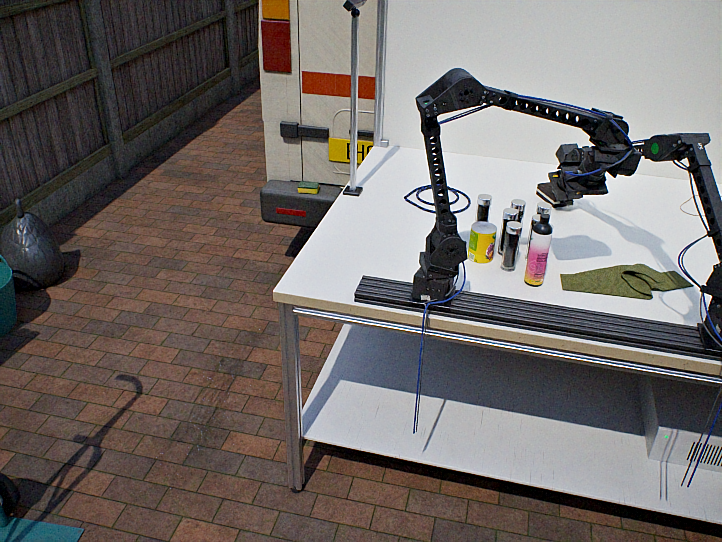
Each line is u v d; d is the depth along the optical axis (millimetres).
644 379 2300
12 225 3153
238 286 3326
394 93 2652
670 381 2207
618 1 2282
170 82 4987
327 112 3026
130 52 4362
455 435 2162
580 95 2473
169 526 2112
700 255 2027
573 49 2399
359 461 2363
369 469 2333
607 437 2165
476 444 2129
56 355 2832
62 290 3262
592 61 2403
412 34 2518
